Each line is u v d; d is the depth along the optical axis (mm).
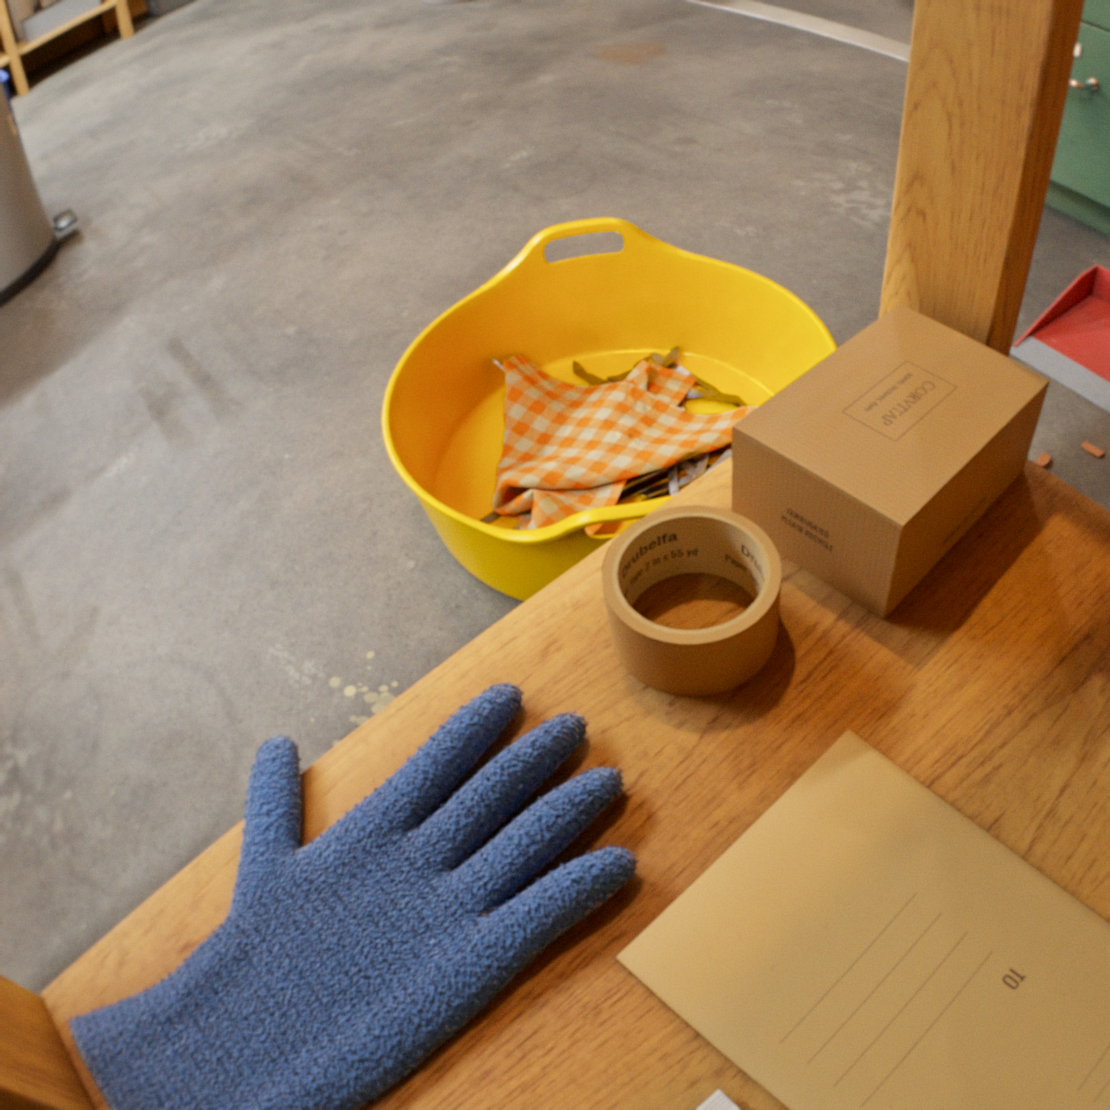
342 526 883
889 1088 371
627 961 406
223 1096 343
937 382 533
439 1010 379
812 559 536
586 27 1830
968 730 487
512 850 424
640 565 517
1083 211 1270
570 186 1301
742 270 933
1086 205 1259
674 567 538
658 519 504
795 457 491
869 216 1252
